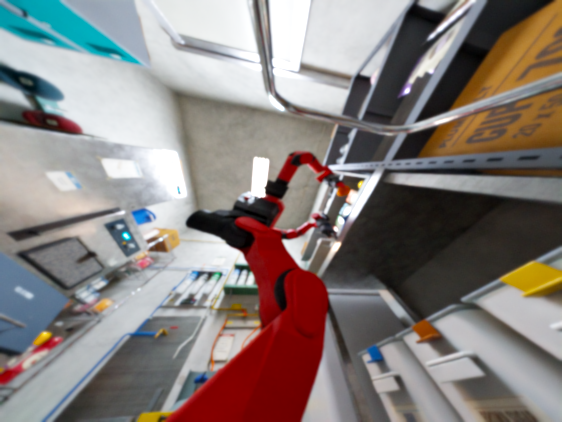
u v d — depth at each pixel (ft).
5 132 1.596
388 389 1.048
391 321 2.176
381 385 1.105
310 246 6.463
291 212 10.156
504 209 1.582
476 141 1.010
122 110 4.285
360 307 2.341
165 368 2.966
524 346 0.653
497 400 0.643
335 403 1.312
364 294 2.638
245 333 3.814
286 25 2.484
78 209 2.301
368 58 2.595
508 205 1.560
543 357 0.618
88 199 2.402
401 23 1.936
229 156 7.748
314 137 7.437
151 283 4.869
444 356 0.844
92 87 3.569
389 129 1.149
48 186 1.960
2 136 1.583
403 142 1.606
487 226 1.684
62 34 2.255
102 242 2.992
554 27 0.775
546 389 0.547
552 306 0.549
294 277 0.971
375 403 1.344
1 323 1.715
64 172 2.079
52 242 2.293
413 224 1.712
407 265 2.224
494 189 0.642
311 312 0.749
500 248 1.562
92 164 2.373
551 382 0.550
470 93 1.095
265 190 2.481
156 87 5.199
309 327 0.670
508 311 0.641
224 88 5.120
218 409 0.442
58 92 2.813
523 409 0.580
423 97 1.353
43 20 2.035
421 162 1.250
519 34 0.898
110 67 3.840
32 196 1.846
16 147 1.677
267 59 0.607
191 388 2.606
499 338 0.687
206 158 7.742
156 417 1.906
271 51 0.578
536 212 1.386
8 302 1.803
